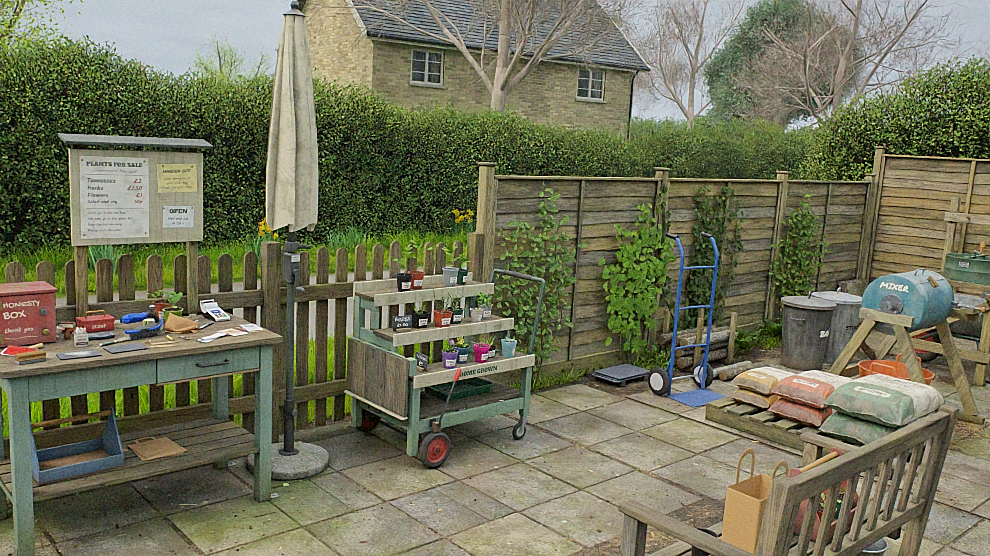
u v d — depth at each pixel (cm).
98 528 358.2
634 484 436.1
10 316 337.0
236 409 443.9
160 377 349.9
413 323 465.0
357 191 1269.7
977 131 886.5
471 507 398.2
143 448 377.2
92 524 361.5
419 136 1304.3
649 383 598.4
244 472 424.4
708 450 492.7
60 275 896.1
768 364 673.2
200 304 411.7
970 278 684.8
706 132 1847.0
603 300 637.2
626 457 473.3
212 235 1118.7
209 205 1114.4
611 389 604.1
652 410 560.7
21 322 340.0
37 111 937.7
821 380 521.2
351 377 466.8
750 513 266.0
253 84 1140.1
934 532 398.6
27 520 323.8
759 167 1950.8
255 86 1229.7
